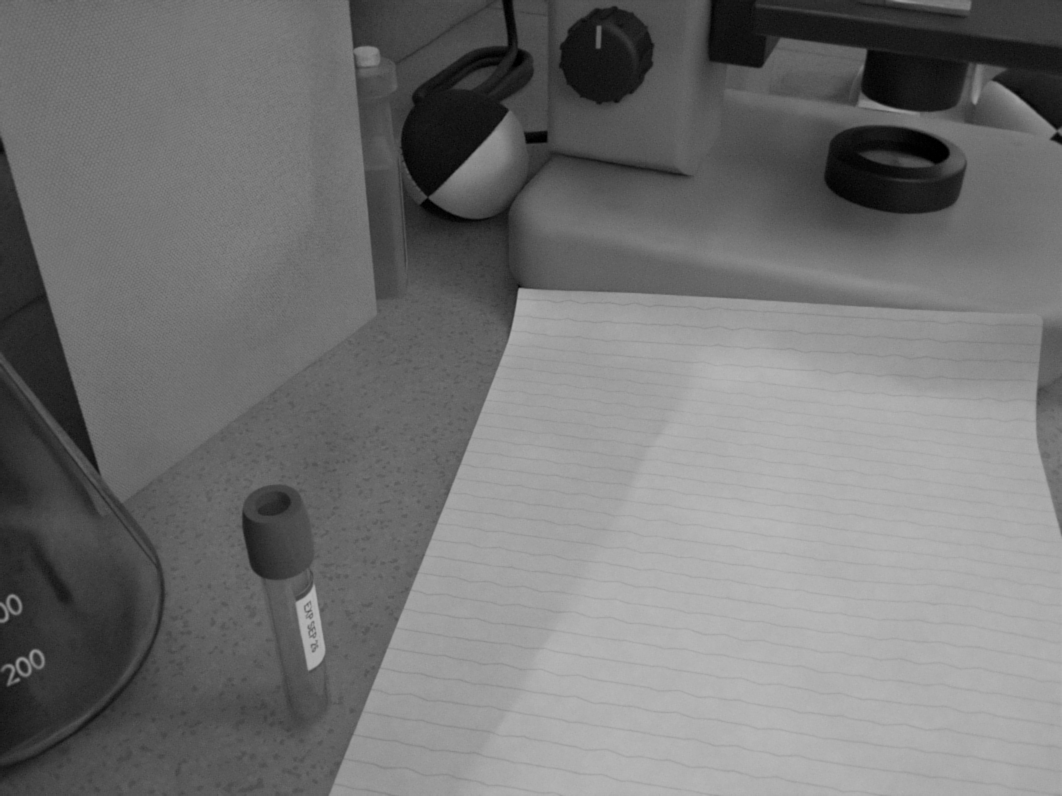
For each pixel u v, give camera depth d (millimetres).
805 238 448
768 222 459
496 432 415
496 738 303
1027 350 410
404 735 304
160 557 360
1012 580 352
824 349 438
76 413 422
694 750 301
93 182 321
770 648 331
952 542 368
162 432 386
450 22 792
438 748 301
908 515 380
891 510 382
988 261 434
